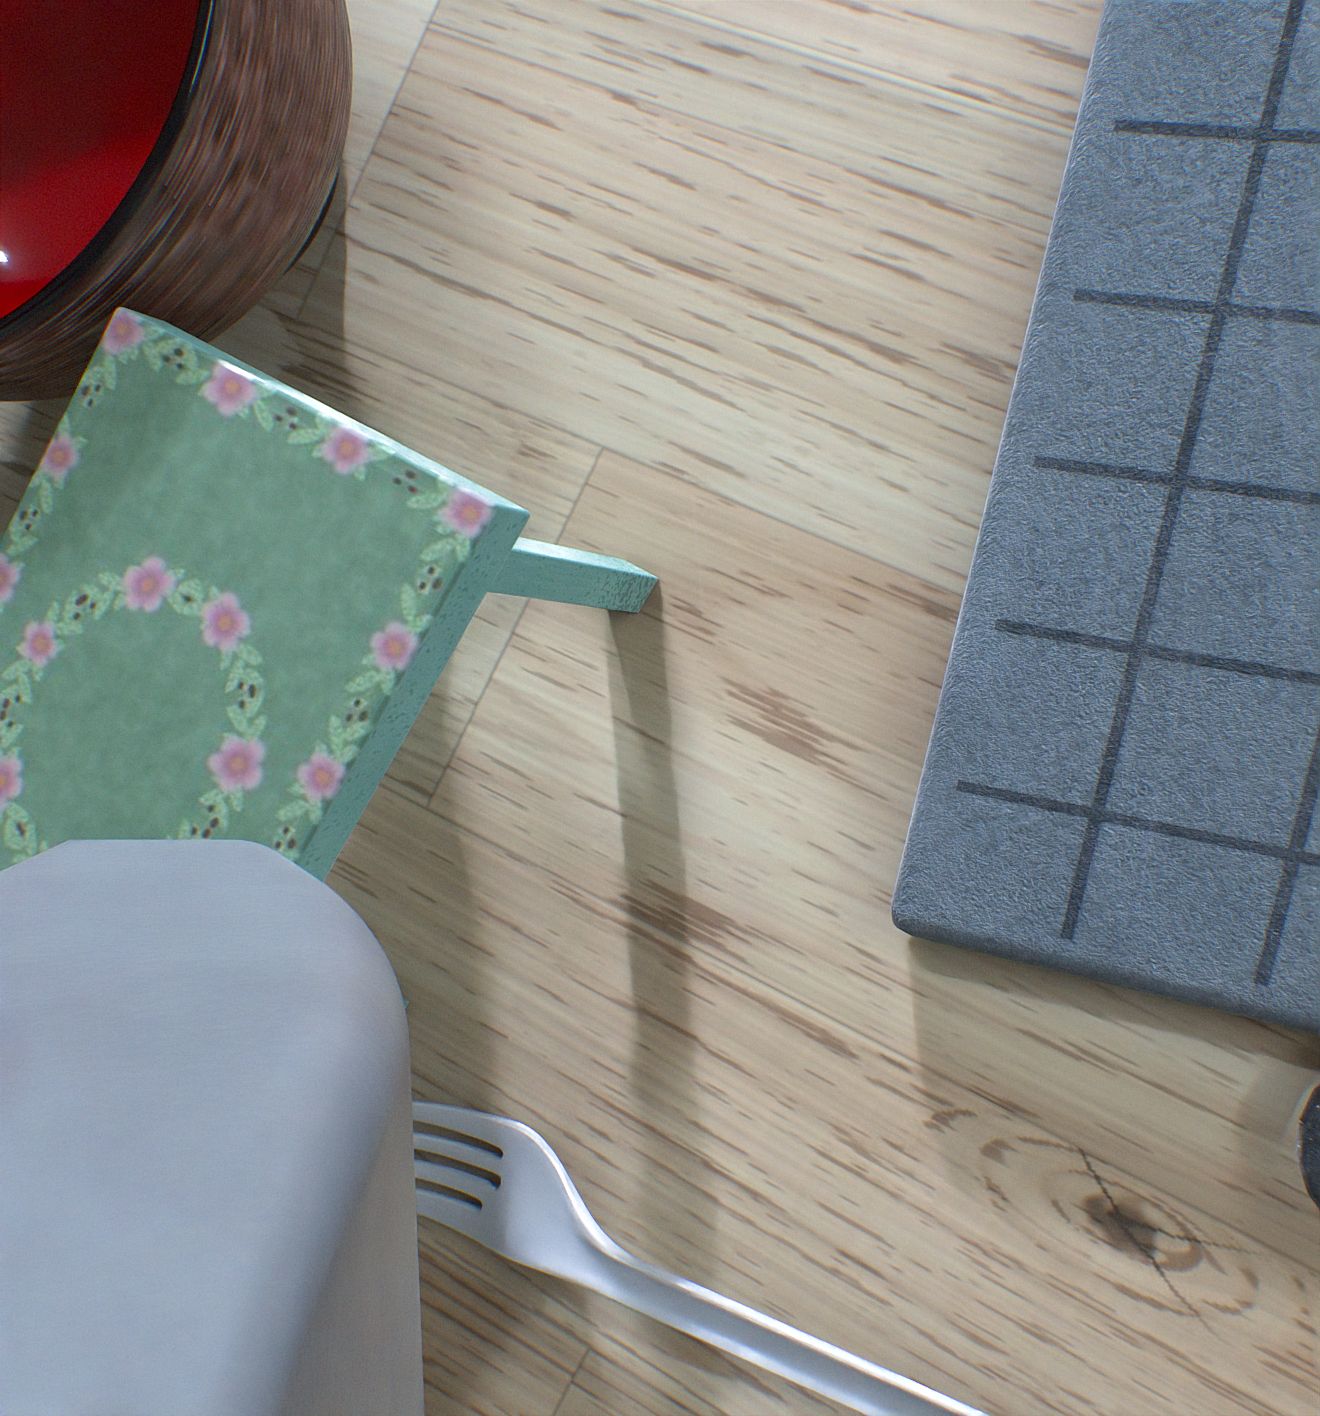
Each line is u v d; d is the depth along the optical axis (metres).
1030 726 0.220
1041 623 0.219
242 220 0.217
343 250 0.267
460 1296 0.259
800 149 0.240
